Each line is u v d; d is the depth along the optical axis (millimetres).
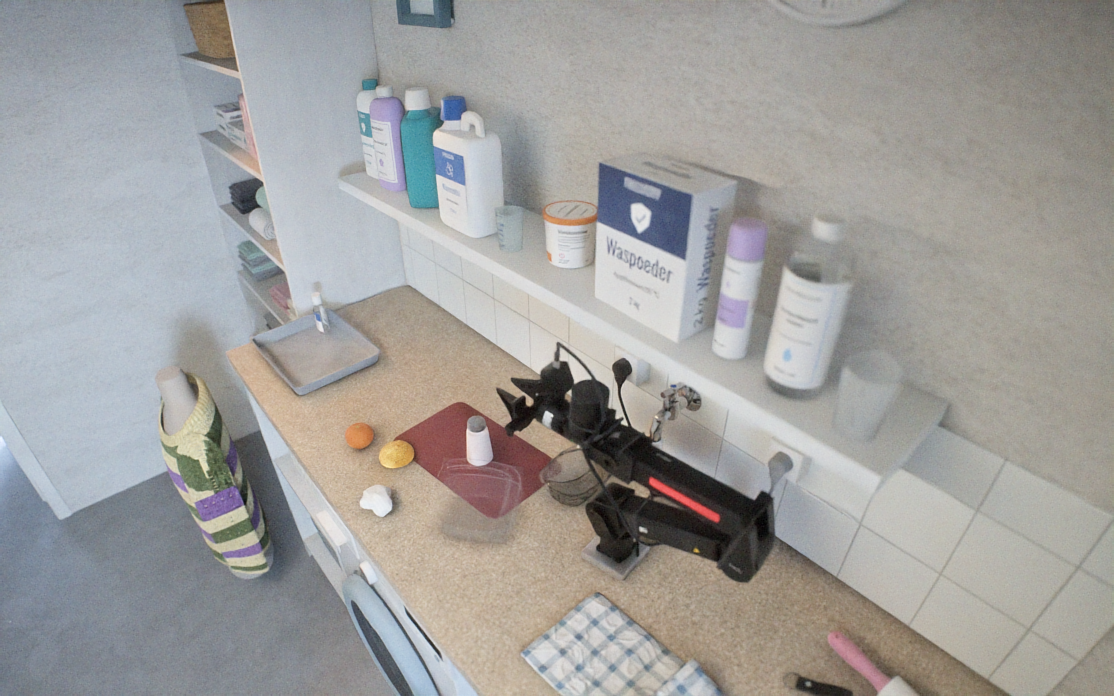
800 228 915
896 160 765
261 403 1538
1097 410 682
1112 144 575
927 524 922
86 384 2235
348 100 1674
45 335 2063
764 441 1127
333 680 1864
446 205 1294
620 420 1031
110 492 2476
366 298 2007
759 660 981
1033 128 628
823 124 821
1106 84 558
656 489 968
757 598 1081
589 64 1101
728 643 1009
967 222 726
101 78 1847
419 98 1284
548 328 1526
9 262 1888
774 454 1066
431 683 1307
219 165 2200
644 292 968
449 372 1651
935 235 764
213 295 2443
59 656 1862
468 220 1255
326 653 1941
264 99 1524
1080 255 639
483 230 1265
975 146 684
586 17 1060
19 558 2183
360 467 1354
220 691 1810
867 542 1027
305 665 1902
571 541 1193
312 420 1485
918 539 945
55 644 1897
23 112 1737
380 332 1816
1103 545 719
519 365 1678
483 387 1597
